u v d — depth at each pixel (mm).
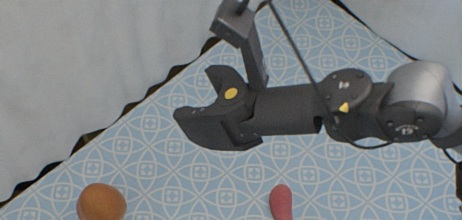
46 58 818
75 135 1057
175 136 1081
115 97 1033
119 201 900
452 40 1060
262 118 544
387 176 1037
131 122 1095
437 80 446
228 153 1063
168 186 1032
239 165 1051
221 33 481
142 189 1030
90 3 780
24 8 707
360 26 1197
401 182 1032
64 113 967
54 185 1035
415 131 458
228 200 1018
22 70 774
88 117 1029
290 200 971
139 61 1005
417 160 1052
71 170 1048
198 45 1126
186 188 1030
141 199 1021
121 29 884
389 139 484
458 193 584
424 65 452
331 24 1200
